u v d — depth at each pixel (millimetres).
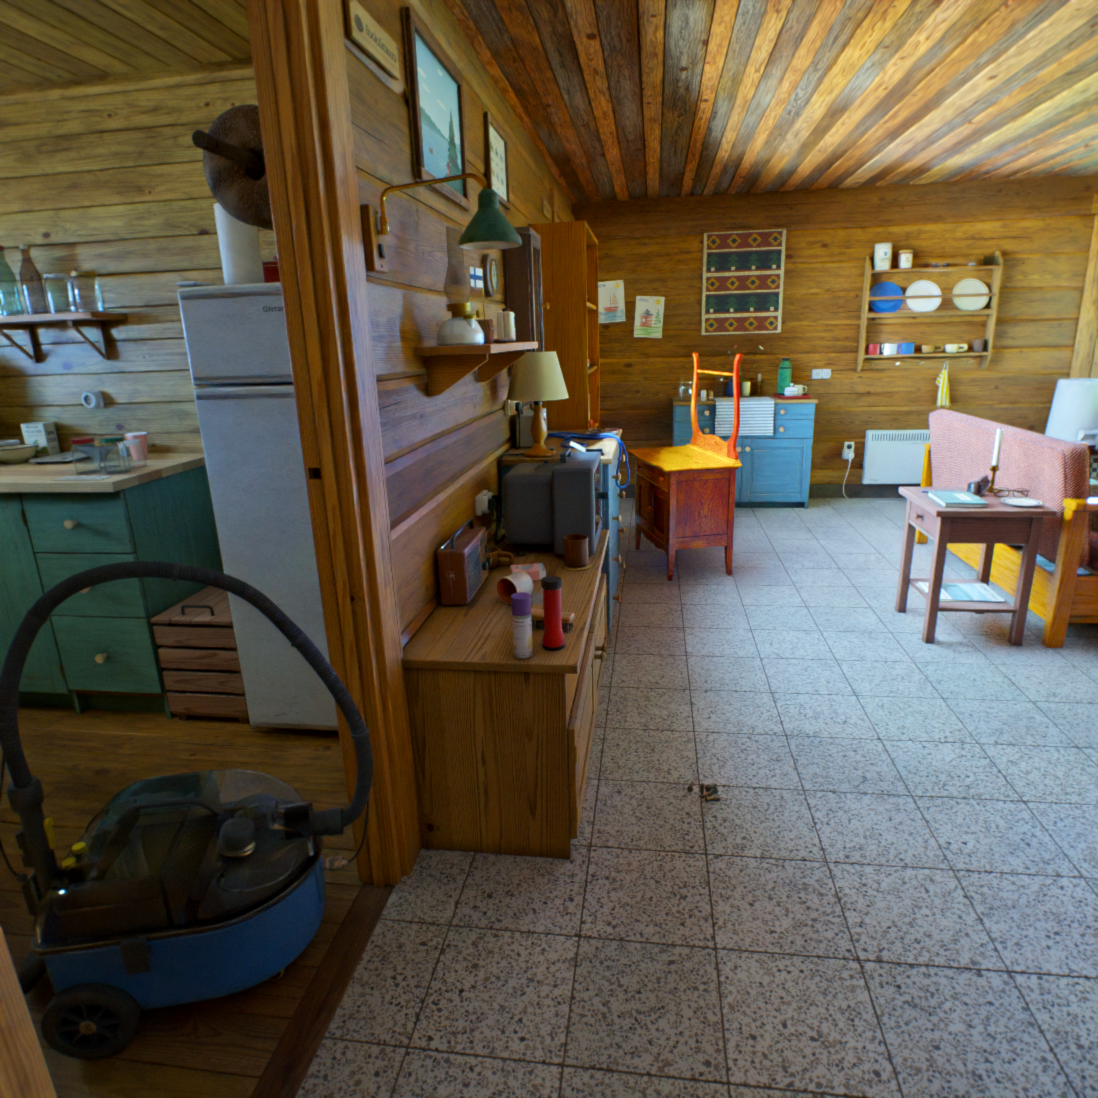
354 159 1428
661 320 5479
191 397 2829
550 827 1820
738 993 1447
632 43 2450
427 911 1687
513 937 1605
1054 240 4956
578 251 3473
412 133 1808
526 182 3461
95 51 2326
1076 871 1733
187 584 2691
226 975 1371
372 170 1584
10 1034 668
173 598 2613
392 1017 1421
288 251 1364
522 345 2264
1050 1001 1400
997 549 3403
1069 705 2489
